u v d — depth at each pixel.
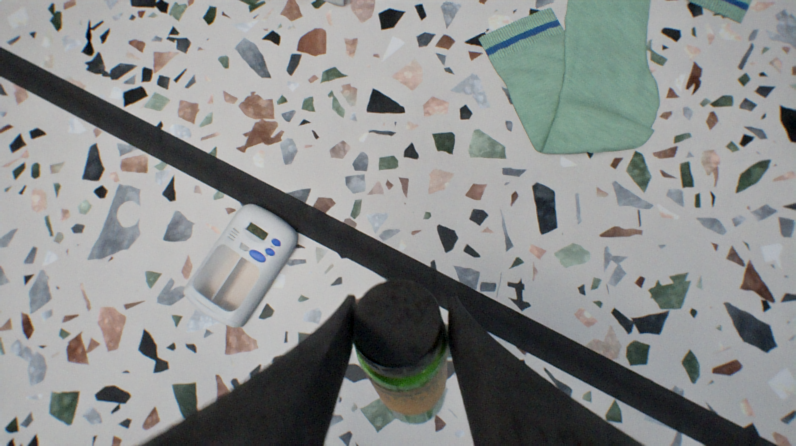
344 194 0.346
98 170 0.359
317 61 0.368
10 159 0.364
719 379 0.310
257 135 0.358
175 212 0.350
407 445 0.311
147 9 0.384
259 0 0.381
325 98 0.362
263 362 0.325
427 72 0.362
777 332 0.314
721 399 0.307
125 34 0.381
